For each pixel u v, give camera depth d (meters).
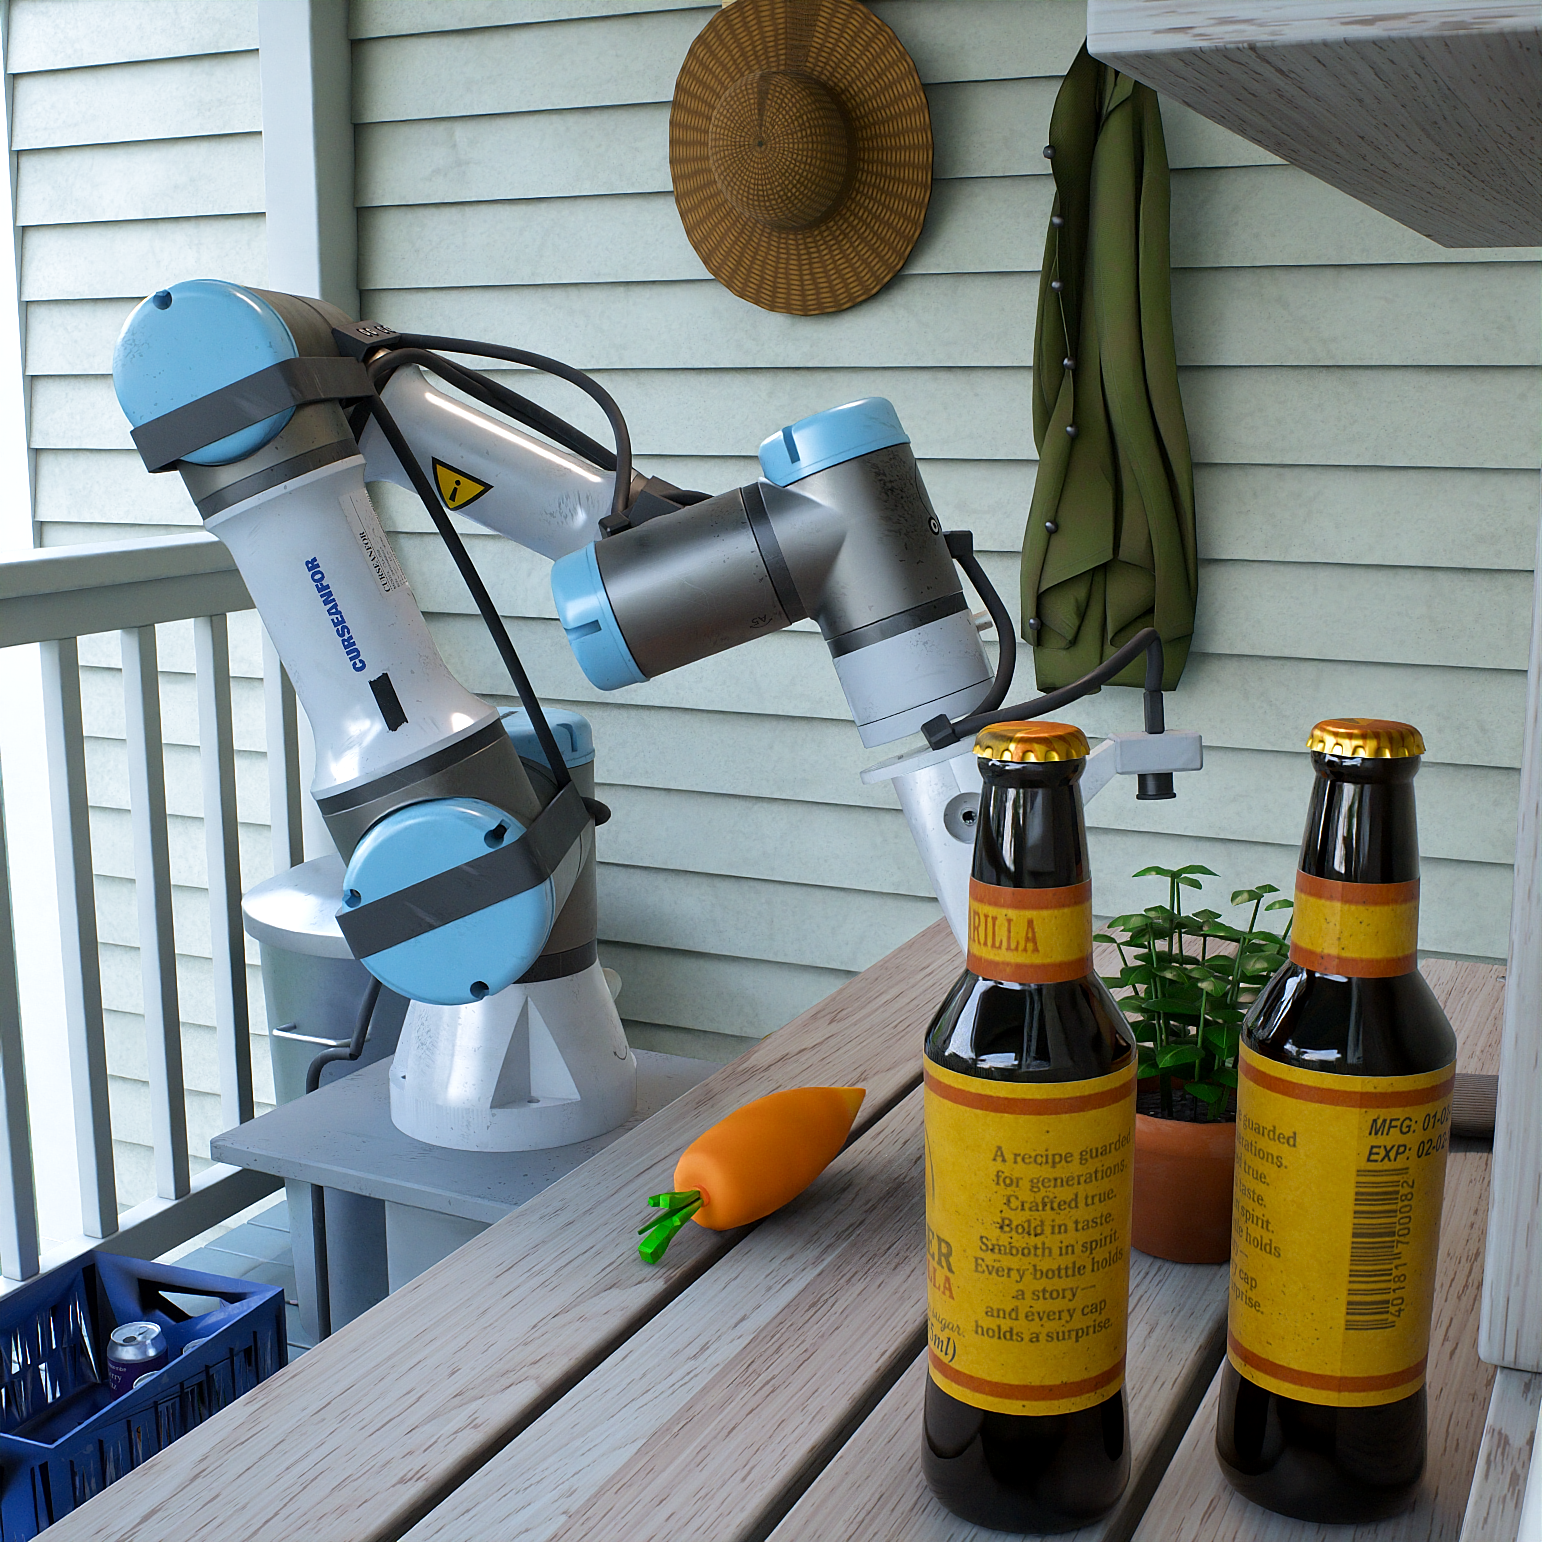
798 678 2.580
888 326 2.447
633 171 2.549
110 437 2.977
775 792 2.617
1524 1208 0.476
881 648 0.831
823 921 2.628
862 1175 0.843
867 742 0.852
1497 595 2.211
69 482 3.033
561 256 2.614
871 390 2.475
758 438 2.541
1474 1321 0.707
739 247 2.466
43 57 2.908
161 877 2.529
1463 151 0.641
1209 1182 0.740
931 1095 0.569
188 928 3.085
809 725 2.592
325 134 2.661
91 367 2.968
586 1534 0.577
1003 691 0.837
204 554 2.487
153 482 2.965
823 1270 0.752
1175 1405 0.652
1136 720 2.401
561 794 0.930
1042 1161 0.551
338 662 0.854
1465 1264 0.753
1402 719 2.273
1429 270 2.184
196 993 3.102
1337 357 2.229
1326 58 0.462
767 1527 0.594
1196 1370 0.678
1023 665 2.455
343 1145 0.996
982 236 2.378
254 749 2.963
